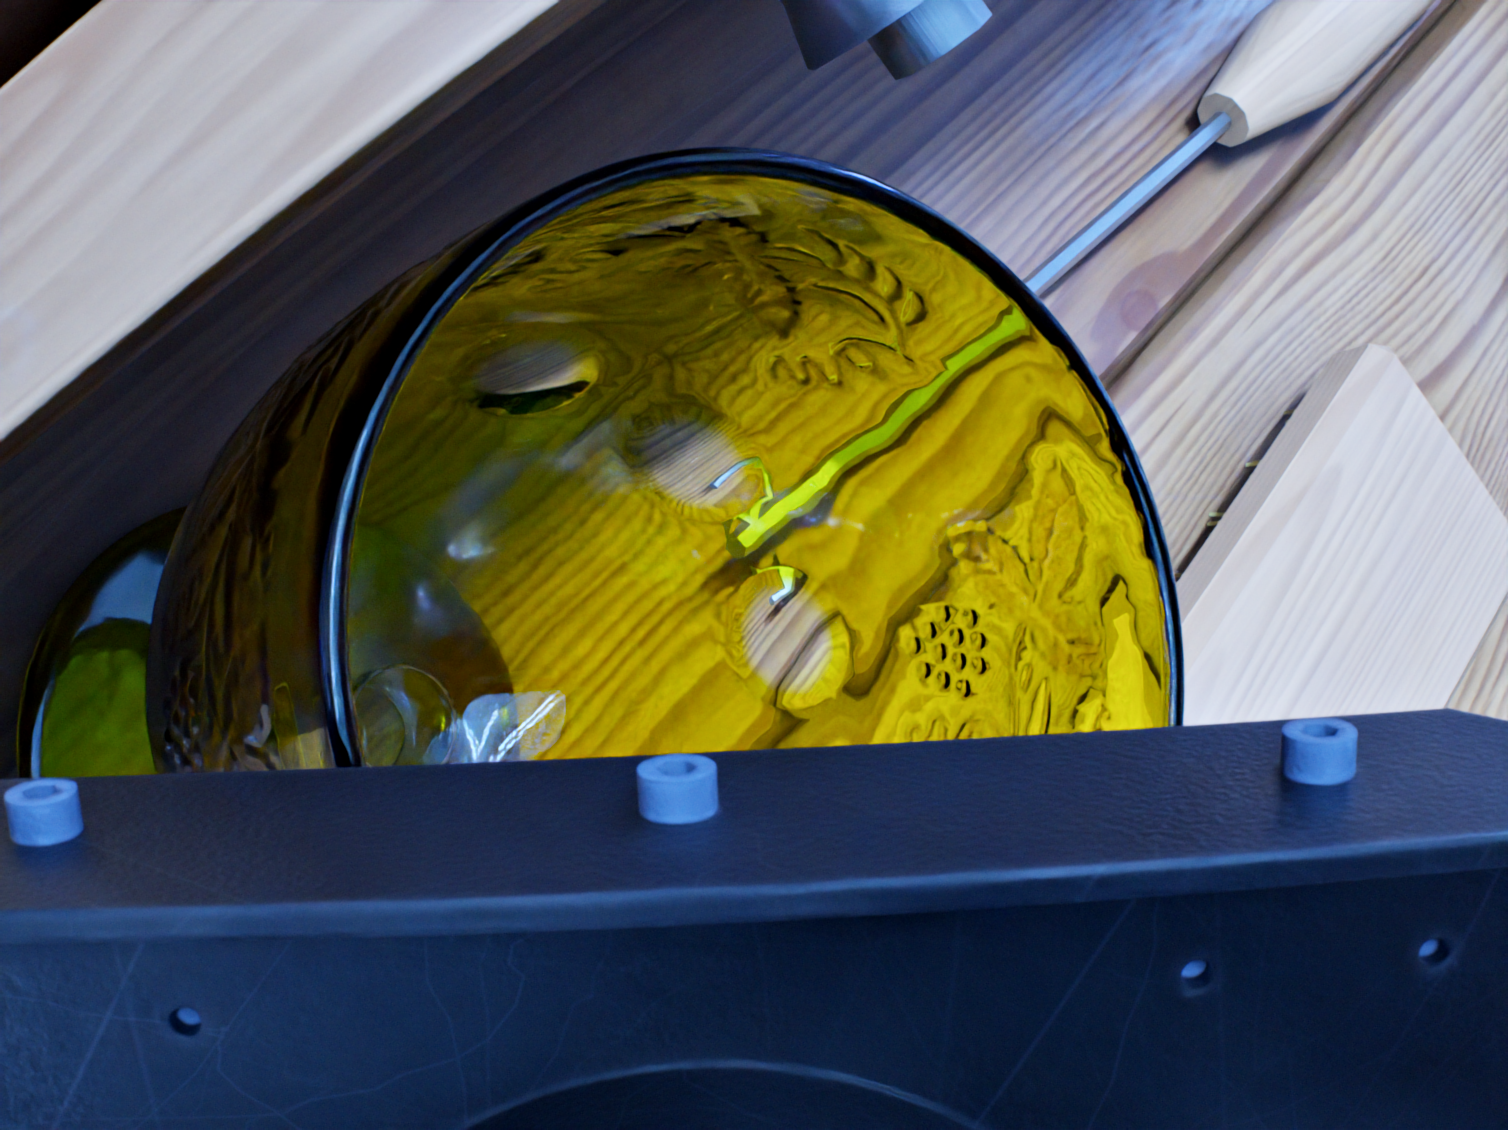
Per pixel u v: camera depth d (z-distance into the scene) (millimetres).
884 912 113
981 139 395
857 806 123
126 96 143
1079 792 123
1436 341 458
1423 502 402
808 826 120
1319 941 125
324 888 114
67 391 162
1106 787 124
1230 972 125
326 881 115
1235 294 425
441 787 128
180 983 123
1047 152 403
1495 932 125
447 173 335
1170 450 409
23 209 146
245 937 112
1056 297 399
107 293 147
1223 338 421
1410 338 453
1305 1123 128
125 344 163
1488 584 410
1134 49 420
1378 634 390
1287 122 442
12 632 289
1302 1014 126
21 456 293
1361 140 455
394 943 122
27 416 151
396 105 143
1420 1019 127
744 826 121
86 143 144
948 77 393
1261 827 117
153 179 145
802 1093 123
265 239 190
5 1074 124
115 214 146
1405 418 403
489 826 122
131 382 303
